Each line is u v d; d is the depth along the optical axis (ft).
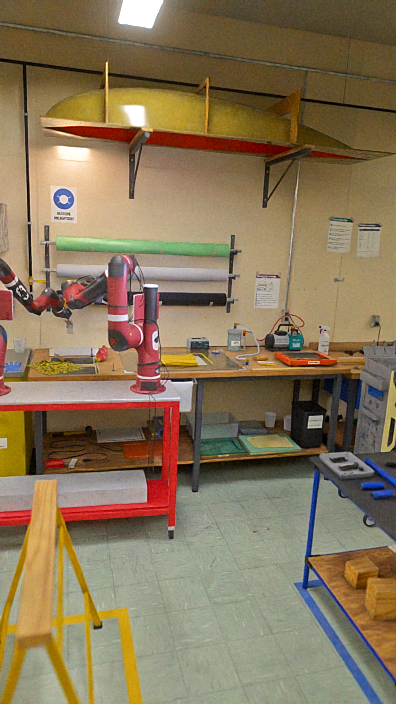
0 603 7.822
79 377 10.020
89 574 8.578
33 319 11.945
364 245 13.757
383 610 6.956
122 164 11.659
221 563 9.036
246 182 12.511
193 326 13.024
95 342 12.457
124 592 8.190
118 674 6.668
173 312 12.798
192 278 12.267
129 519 10.281
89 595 7.257
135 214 11.995
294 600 8.197
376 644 6.552
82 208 11.655
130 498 9.507
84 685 6.484
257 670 6.835
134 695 6.376
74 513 9.180
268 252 13.087
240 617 7.773
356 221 13.533
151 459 11.299
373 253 13.878
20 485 9.359
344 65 12.470
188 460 11.339
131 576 8.579
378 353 11.102
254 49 11.829
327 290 13.786
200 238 12.537
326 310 13.921
